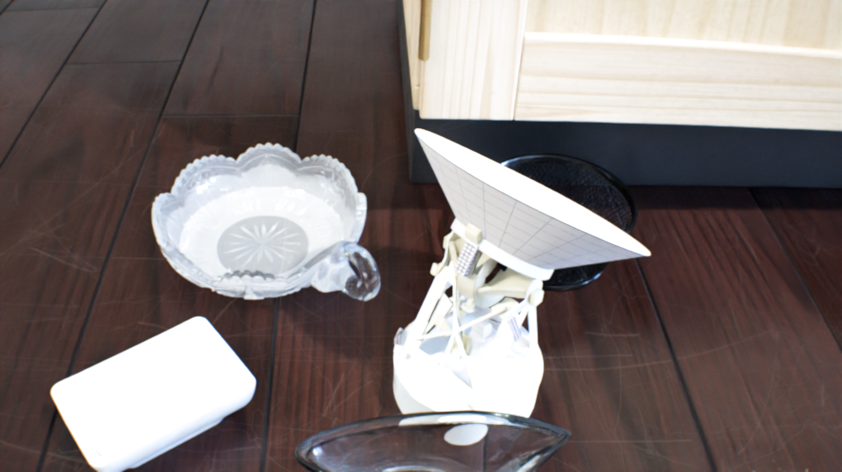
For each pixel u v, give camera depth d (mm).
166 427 399
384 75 771
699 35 490
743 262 578
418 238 582
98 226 574
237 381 437
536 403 468
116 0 899
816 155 638
